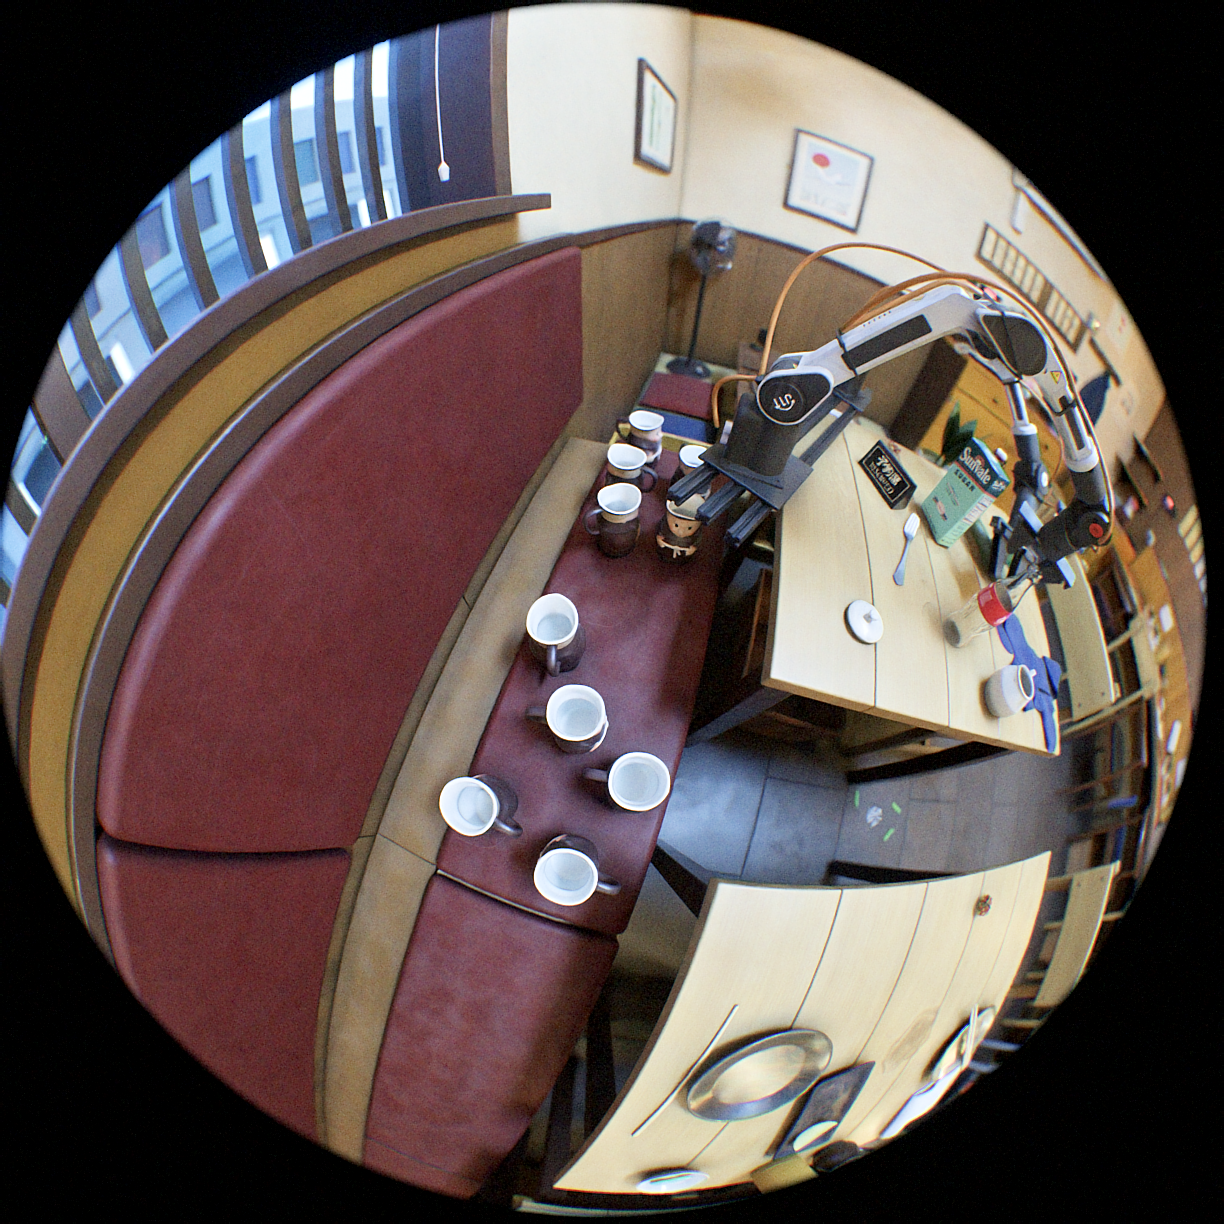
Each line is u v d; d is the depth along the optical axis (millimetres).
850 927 218
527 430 599
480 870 460
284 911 221
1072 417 104
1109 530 99
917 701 327
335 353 213
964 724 308
